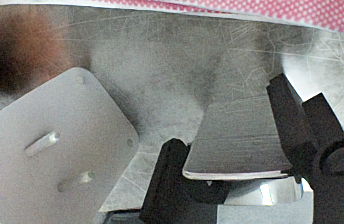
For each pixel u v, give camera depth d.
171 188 0.092
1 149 0.092
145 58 0.134
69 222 0.103
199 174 0.086
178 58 0.129
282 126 0.068
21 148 0.099
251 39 0.115
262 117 0.106
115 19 0.130
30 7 0.141
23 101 0.108
